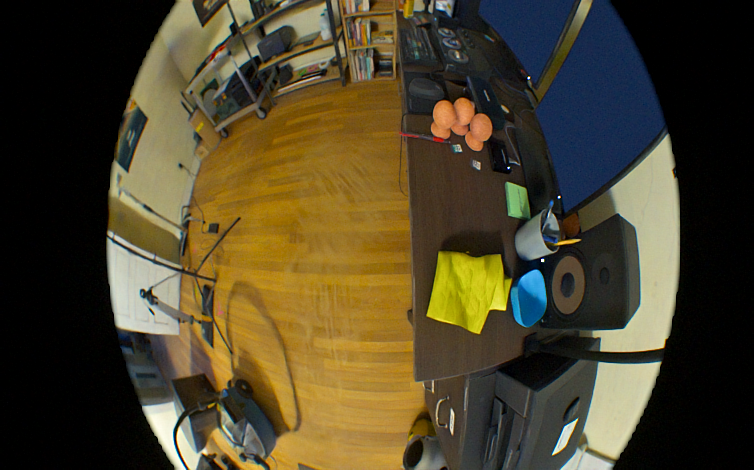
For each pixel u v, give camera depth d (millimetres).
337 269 1099
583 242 212
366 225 1164
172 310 600
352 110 1403
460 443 328
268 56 993
